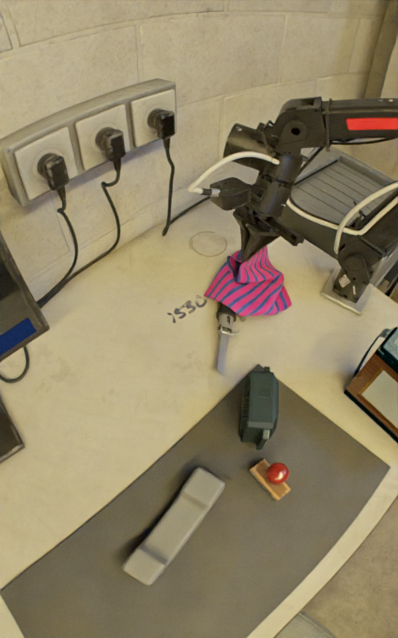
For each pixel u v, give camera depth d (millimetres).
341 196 927
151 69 498
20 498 439
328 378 565
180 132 650
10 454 469
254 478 470
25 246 564
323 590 900
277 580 379
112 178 612
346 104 384
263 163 486
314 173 972
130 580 378
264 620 346
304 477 469
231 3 479
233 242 744
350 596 875
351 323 629
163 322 627
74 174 480
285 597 362
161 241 744
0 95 355
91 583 370
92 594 360
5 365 570
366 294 658
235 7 490
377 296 667
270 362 583
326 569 387
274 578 381
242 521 434
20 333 452
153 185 698
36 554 390
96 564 389
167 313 637
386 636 794
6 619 330
